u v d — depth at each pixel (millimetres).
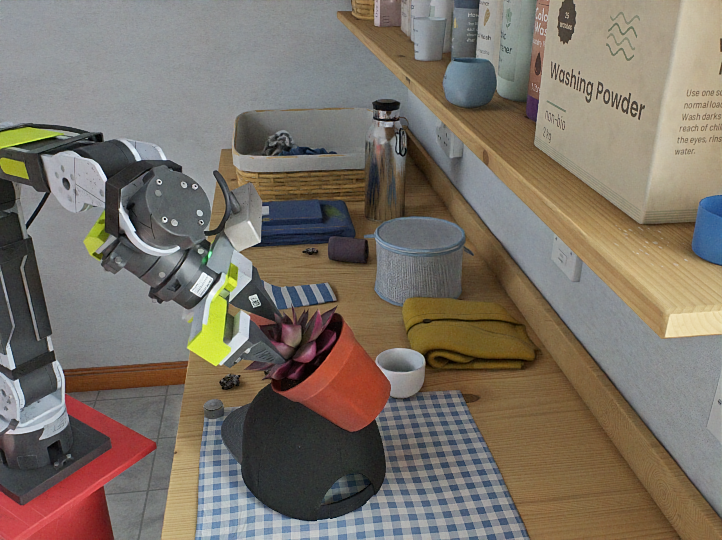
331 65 2258
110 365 2607
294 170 1785
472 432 994
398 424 1010
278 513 853
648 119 528
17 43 2104
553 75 696
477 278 1445
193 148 2310
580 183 642
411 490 890
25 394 897
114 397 2588
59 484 943
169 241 605
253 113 2229
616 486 899
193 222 610
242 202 660
